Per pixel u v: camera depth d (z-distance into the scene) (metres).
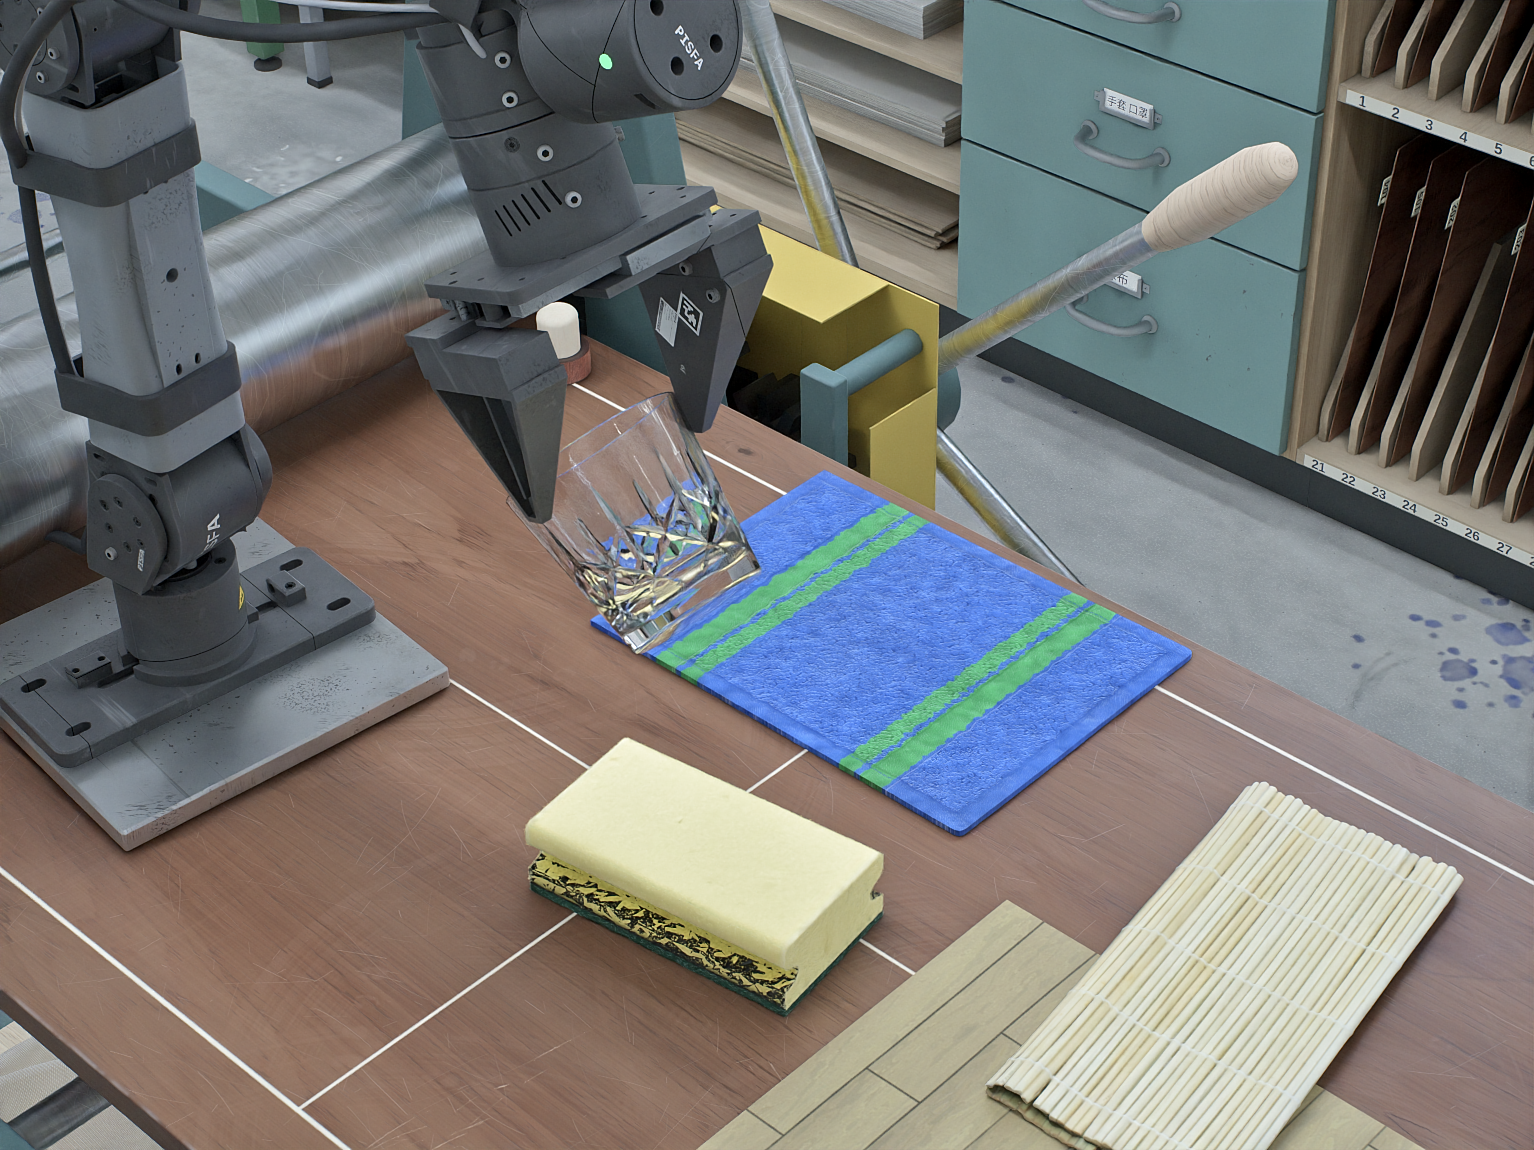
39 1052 2.120
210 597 1.373
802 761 1.372
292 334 1.543
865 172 3.394
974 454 3.129
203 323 1.284
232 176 2.017
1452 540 2.902
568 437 1.615
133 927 1.284
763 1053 1.211
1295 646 2.828
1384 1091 1.185
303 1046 1.220
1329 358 2.901
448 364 1.057
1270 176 1.488
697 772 1.302
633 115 0.994
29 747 1.378
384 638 1.437
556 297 1.037
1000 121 2.995
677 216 1.058
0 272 2.012
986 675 1.418
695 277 1.092
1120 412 3.168
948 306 3.218
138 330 1.258
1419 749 2.691
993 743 1.374
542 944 1.269
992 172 3.040
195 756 1.362
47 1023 1.235
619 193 1.050
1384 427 2.876
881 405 1.734
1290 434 2.928
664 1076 1.201
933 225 3.282
